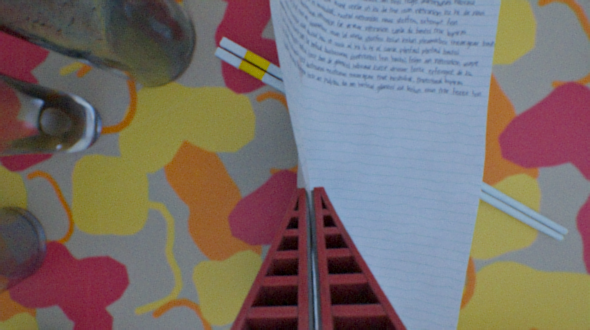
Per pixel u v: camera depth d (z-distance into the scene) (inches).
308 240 3.83
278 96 9.00
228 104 9.17
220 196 9.32
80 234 9.89
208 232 9.41
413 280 8.74
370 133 8.46
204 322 9.55
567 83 8.14
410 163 8.38
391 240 8.78
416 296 8.75
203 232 9.43
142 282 9.72
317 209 4.24
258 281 3.34
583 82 8.09
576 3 8.03
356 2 8.48
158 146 9.47
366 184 8.58
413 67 8.50
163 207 9.54
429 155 8.34
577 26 8.05
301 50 7.42
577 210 8.24
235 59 8.82
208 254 9.44
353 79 8.57
